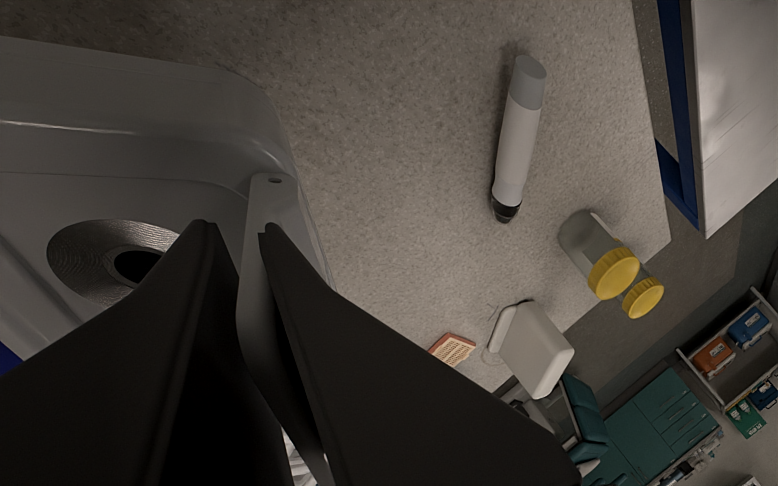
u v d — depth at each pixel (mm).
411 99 189
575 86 237
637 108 280
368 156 197
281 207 77
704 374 4118
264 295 63
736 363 4434
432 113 200
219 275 63
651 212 391
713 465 4371
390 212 226
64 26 119
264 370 61
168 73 79
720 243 2652
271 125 84
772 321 4422
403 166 211
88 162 69
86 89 69
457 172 232
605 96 256
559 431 2565
